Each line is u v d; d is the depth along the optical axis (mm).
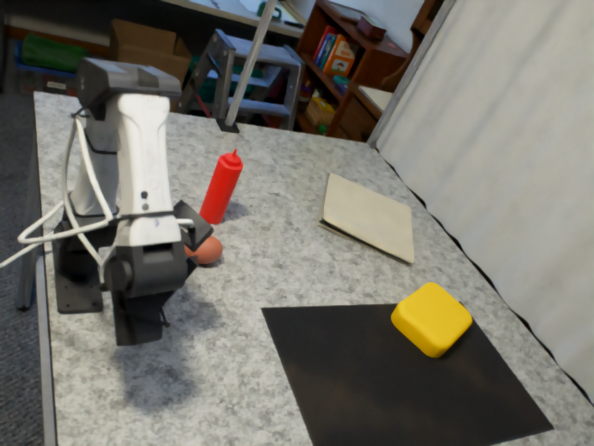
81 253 821
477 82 1468
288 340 940
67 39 3227
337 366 937
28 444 1383
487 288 1377
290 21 3001
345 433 830
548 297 1275
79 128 635
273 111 2455
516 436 978
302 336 962
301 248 1185
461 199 1511
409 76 1685
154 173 593
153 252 599
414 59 1656
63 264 834
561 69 1257
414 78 1697
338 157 1656
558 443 1013
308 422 818
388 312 1122
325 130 2832
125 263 586
